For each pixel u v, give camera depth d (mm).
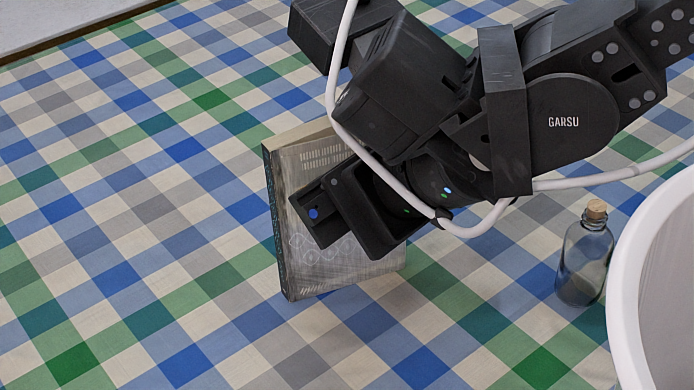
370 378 615
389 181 500
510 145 421
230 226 750
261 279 698
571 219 739
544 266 696
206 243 735
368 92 450
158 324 664
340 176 550
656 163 433
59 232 754
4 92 942
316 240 568
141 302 683
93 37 1031
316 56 521
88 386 619
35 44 1340
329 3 520
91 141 860
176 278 703
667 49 398
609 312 321
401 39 443
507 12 1035
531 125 418
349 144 496
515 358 623
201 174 810
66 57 996
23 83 955
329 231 568
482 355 627
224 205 773
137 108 904
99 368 632
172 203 778
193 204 776
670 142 819
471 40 985
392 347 637
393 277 693
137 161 831
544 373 611
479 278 688
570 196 763
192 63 971
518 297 670
